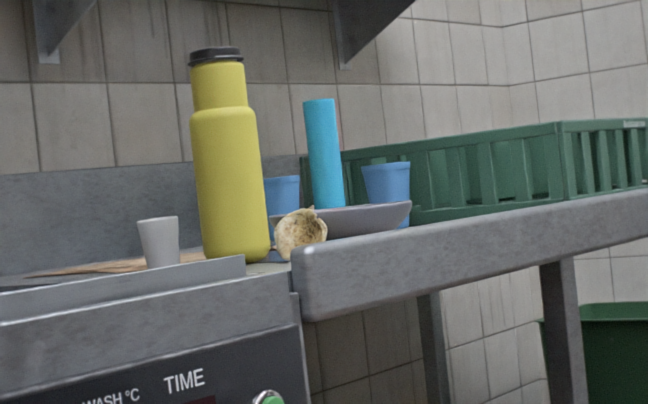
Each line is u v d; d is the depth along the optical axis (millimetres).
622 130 1777
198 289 926
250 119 1207
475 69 2727
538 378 2854
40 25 1721
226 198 1190
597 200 1485
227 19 2059
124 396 835
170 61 1936
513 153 1629
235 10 2075
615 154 1715
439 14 2620
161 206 1868
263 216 1213
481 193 1815
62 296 871
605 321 2301
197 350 898
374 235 1100
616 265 2701
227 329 949
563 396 1492
